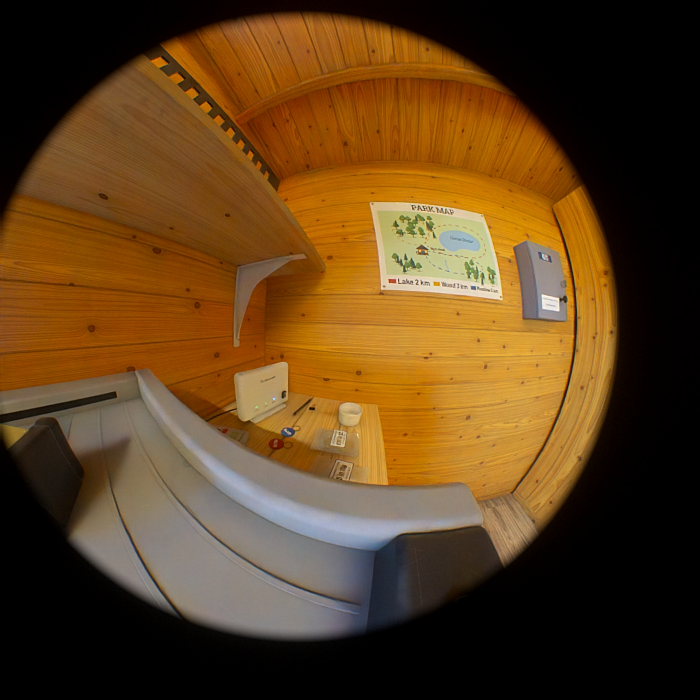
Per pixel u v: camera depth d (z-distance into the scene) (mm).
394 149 320
